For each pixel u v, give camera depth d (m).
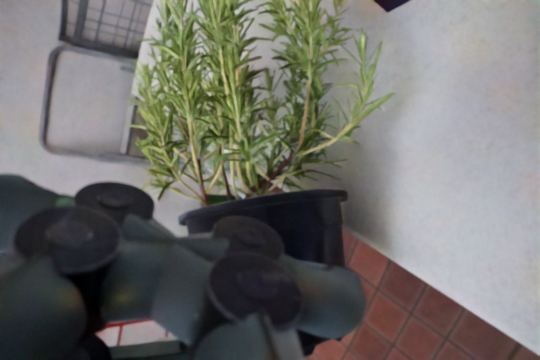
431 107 0.228
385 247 0.251
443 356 0.960
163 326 0.053
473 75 0.204
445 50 0.219
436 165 0.224
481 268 0.196
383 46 0.259
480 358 0.880
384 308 1.145
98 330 0.052
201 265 0.054
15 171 1.145
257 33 0.391
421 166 0.233
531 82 0.178
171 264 0.053
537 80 0.177
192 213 0.208
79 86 1.186
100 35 1.157
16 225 0.053
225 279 0.052
